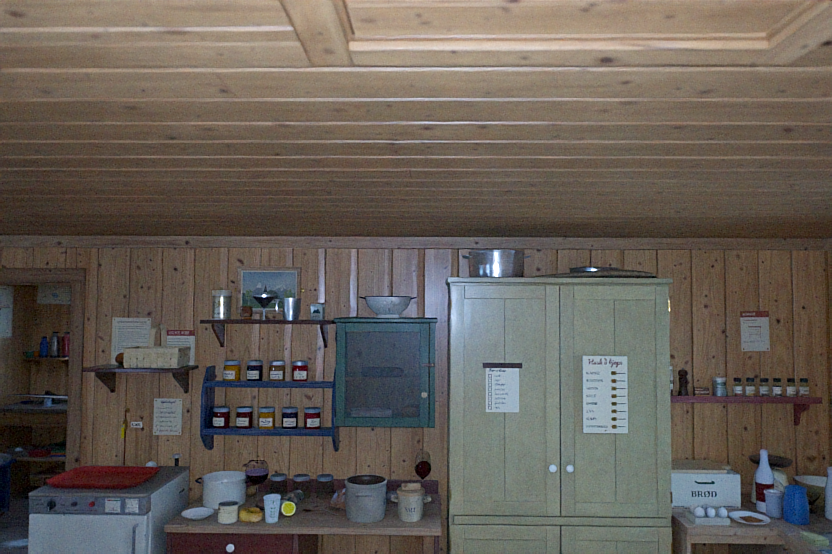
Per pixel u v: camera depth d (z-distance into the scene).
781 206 2.341
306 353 3.431
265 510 2.908
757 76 1.023
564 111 1.214
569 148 1.498
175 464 3.336
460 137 1.405
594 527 2.885
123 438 3.433
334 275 3.448
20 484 6.351
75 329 3.446
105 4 0.790
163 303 3.459
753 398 3.233
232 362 3.312
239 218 2.754
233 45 0.914
